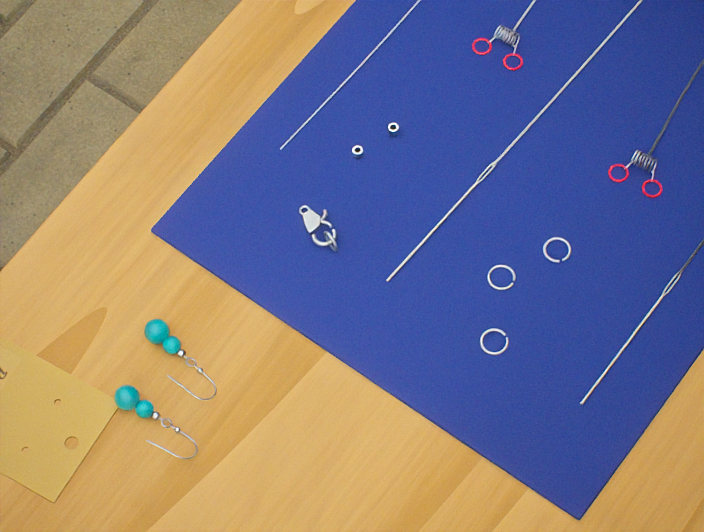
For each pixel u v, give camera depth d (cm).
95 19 178.1
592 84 83.0
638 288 78.2
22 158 171.3
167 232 80.4
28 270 80.2
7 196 169.5
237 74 84.4
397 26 84.9
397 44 84.4
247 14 85.9
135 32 177.3
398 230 80.0
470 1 85.4
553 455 74.9
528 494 74.4
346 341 77.6
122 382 77.5
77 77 175.4
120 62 175.8
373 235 79.9
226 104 83.7
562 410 75.8
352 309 78.3
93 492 75.3
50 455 76.0
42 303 79.4
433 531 73.9
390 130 81.8
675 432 75.4
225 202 81.0
